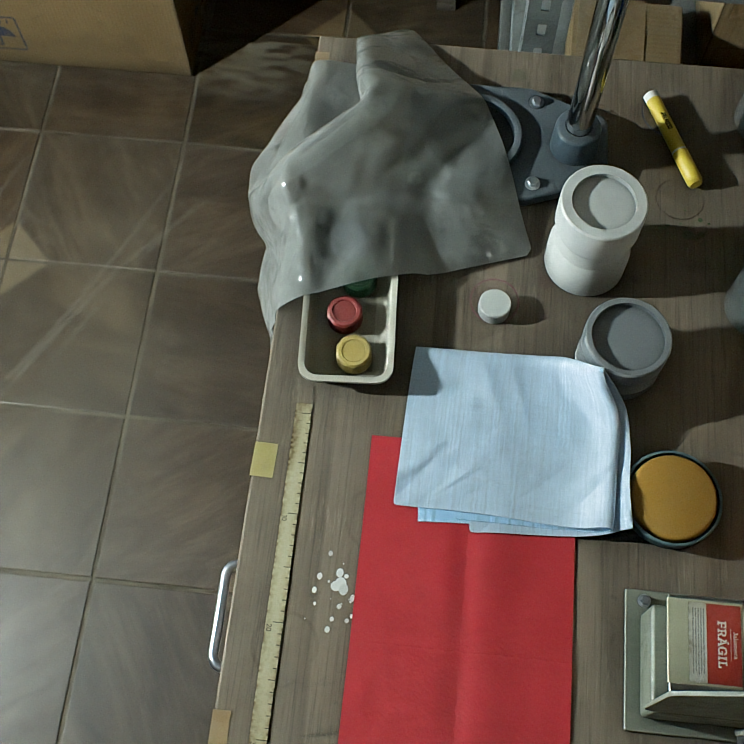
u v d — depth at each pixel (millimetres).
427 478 1012
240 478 1854
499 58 1217
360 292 1081
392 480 1016
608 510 978
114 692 1712
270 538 995
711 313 1087
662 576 980
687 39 1604
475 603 968
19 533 1817
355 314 1065
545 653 950
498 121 1160
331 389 1055
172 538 1812
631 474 1002
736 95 1195
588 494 996
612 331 1020
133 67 2185
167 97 2179
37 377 1932
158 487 1848
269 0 2279
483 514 995
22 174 2105
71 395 1917
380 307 1087
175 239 2045
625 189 1019
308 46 2230
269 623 963
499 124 1159
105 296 1997
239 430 1890
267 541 994
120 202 2079
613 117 1184
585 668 947
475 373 1051
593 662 949
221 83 2192
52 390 1921
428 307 1090
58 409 1910
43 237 2048
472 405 1041
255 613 967
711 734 921
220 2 2277
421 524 998
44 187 2093
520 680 940
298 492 1011
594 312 1022
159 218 2064
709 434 1035
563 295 1095
